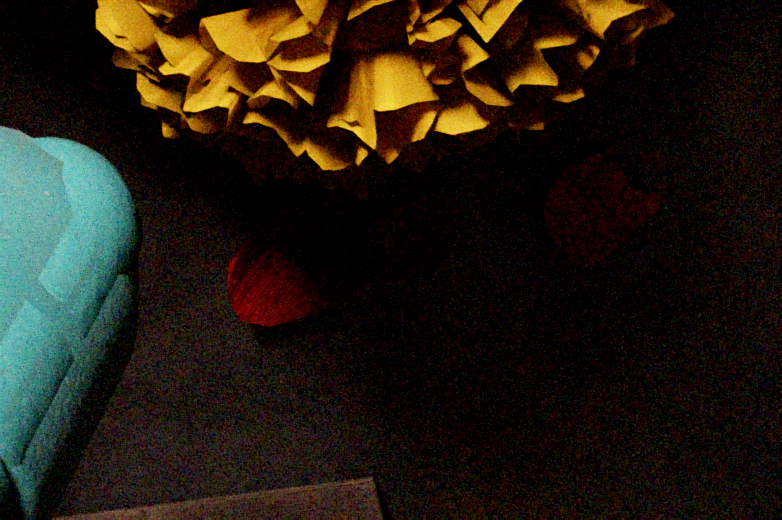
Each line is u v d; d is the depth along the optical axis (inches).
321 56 4.55
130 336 4.21
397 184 7.77
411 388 8.68
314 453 8.84
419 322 8.38
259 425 8.61
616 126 7.83
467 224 8.02
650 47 7.57
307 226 7.80
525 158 7.83
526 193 7.98
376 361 8.49
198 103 4.93
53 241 3.92
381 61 4.73
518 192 7.96
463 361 8.63
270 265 7.84
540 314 8.53
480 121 4.84
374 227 7.87
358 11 4.52
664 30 7.52
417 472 9.11
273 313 7.98
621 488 9.58
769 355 9.11
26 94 7.03
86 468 8.55
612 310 8.62
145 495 8.77
